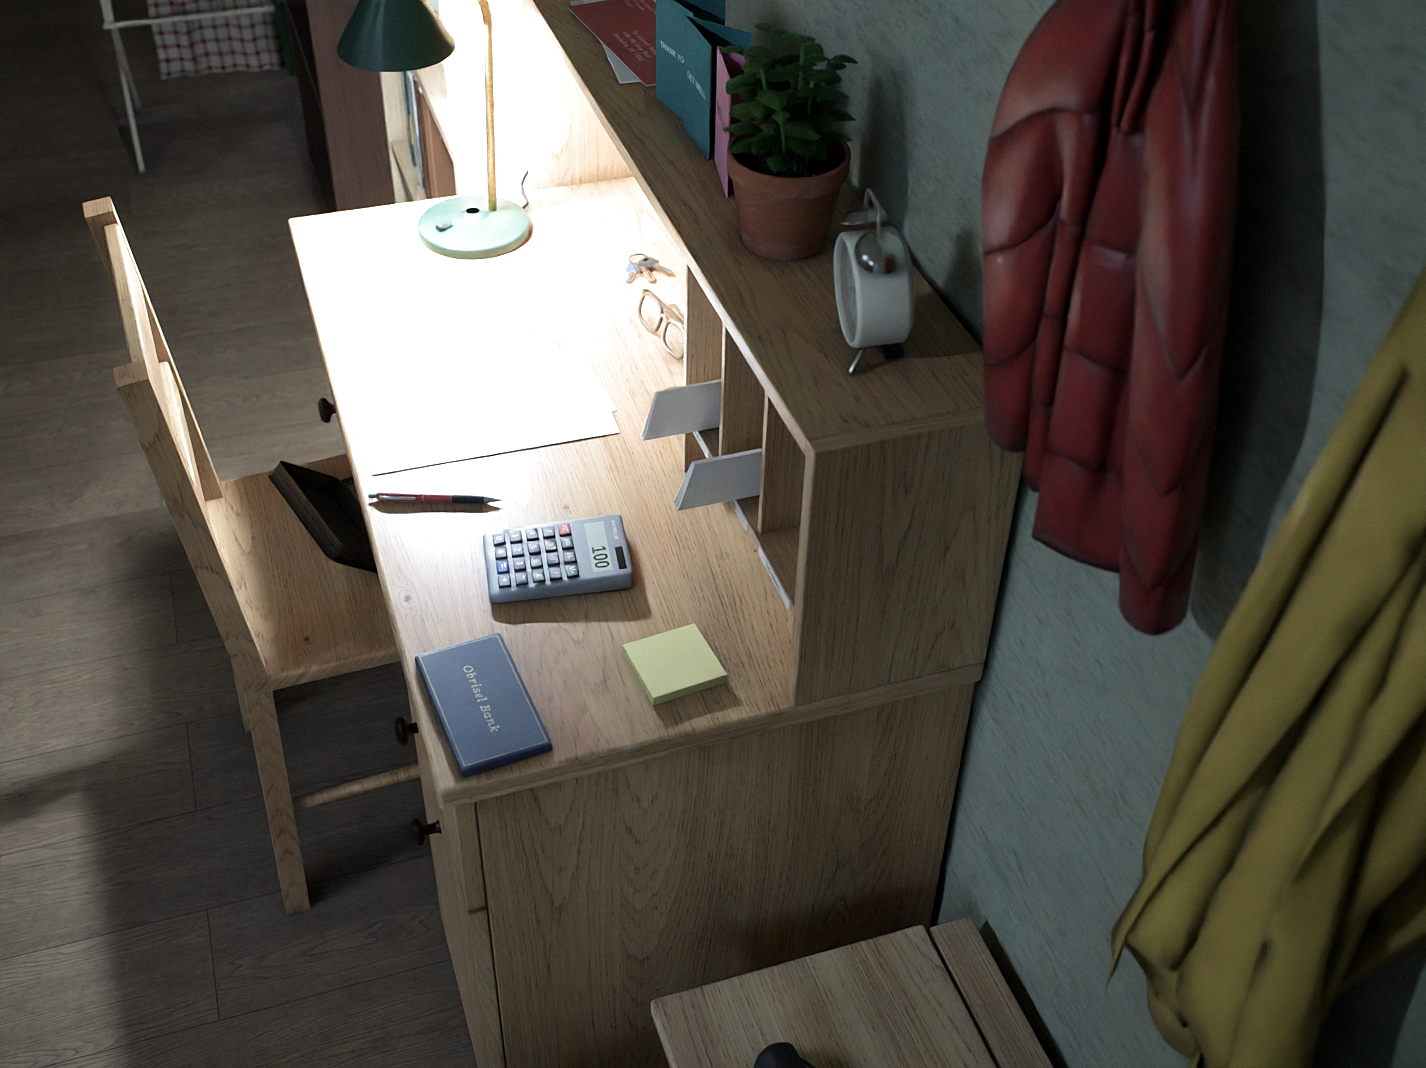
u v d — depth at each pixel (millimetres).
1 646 2546
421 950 2127
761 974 1590
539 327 1939
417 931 2150
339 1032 2030
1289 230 975
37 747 2385
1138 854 1317
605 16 1913
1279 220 982
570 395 1830
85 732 2410
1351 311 935
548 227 2127
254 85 4136
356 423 1782
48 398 3063
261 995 2069
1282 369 1008
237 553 2050
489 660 1486
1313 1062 1126
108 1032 2023
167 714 2442
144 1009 2049
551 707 1457
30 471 2890
